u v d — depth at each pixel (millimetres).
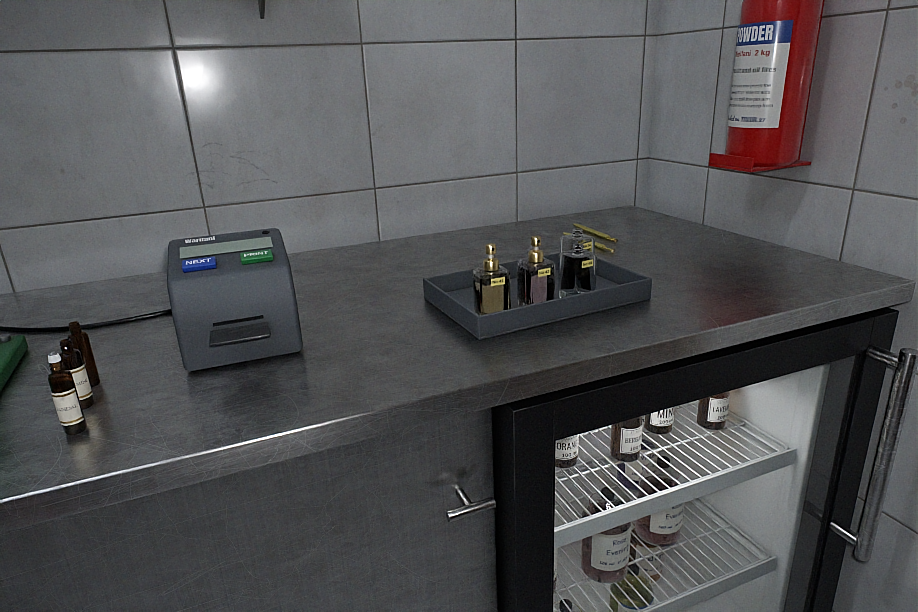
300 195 1097
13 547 529
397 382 629
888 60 866
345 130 1092
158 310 863
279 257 692
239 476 589
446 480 688
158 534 576
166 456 522
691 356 745
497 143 1212
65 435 561
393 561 695
